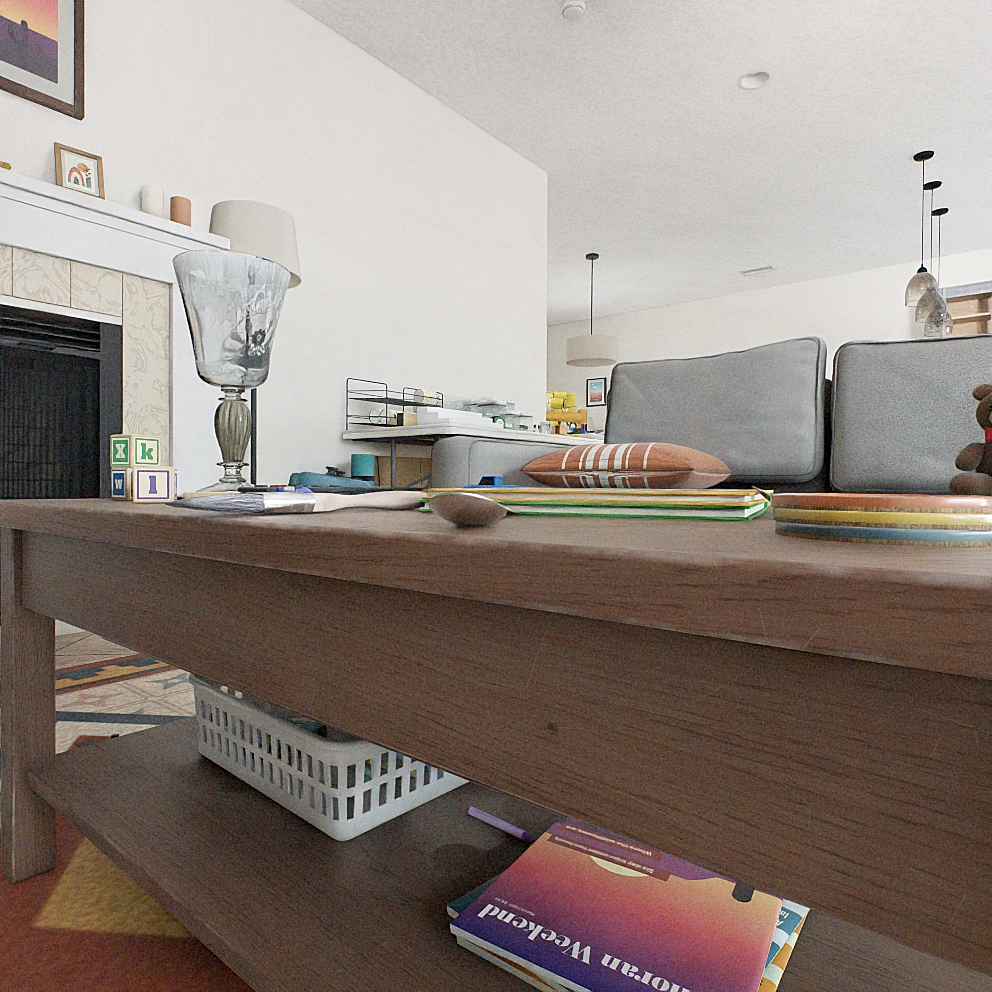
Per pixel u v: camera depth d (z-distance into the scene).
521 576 0.267
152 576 0.548
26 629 0.767
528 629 0.302
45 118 2.057
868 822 0.216
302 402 3.143
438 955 0.473
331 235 3.263
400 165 3.619
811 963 0.467
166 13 2.343
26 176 1.886
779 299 7.362
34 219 1.919
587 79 3.639
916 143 4.299
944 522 0.260
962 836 0.200
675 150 4.408
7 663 0.767
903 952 0.479
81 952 0.652
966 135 4.197
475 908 0.497
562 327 9.190
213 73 2.779
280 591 0.429
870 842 0.215
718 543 0.264
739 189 4.984
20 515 0.671
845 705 0.220
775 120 4.037
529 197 4.567
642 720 0.266
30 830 0.773
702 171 4.701
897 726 0.210
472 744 0.324
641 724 0.267
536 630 0.300
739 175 4.759
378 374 3.512
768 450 1.847
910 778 0.208
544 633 0.297
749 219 5.547
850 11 3.105
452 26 3.223
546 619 0.296
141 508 0.567
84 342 2.206
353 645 0.382
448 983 0.446
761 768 0.237
